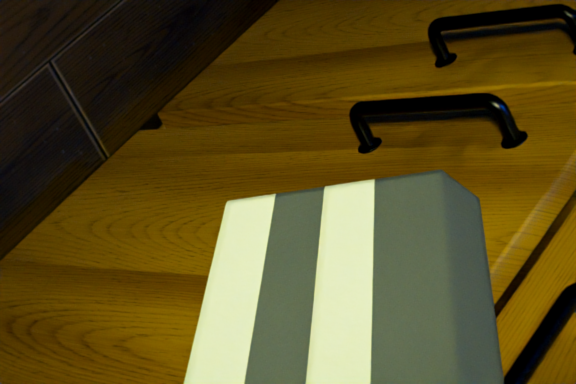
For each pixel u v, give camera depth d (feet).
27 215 3.680
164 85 4.046
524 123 2.546
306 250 0.225
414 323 0.197
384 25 3.352
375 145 2.763
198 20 4.146
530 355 1.739
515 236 2.221
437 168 2.559
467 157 2.539
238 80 3.516
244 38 3.794
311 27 3.601
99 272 2.895
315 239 0.228
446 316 0.197
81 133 3.818
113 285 2.804
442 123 2.716
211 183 3.017
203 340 0.205
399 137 2.756
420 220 0.226
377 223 0.228
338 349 0.195
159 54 4.031
